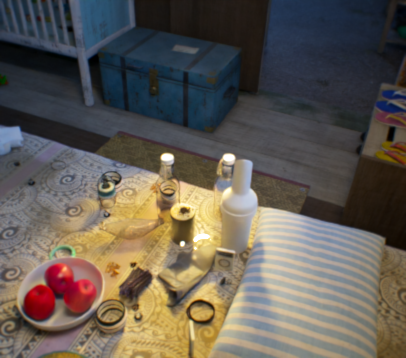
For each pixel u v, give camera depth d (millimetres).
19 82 3219
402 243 1894
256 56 2987
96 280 1207
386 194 1789
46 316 1104
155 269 1264
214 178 2431
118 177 1532
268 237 1241
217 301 1187
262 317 1035
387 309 1185
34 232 1363
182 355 1066
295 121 2920
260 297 1076
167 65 2625
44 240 1336
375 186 1788
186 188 1547
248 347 998
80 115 2897
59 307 1149
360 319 1044
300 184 2413
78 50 2746
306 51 3805
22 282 1154
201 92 2627
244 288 1118
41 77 3289
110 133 2745
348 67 3584
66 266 1170
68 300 1098
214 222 1416
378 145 1838
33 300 1086
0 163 1620
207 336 1105
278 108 3043
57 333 1099
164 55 2732
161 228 1387
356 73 3503
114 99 2945
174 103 2757
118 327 1090
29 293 1099
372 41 4023
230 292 1210
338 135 2806
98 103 3022
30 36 2923
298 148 2682
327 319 1030
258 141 2727
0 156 1653
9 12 3067
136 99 2866
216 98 2658
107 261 1280
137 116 2908
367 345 1002
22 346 1071
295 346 988
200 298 1190
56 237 1345
